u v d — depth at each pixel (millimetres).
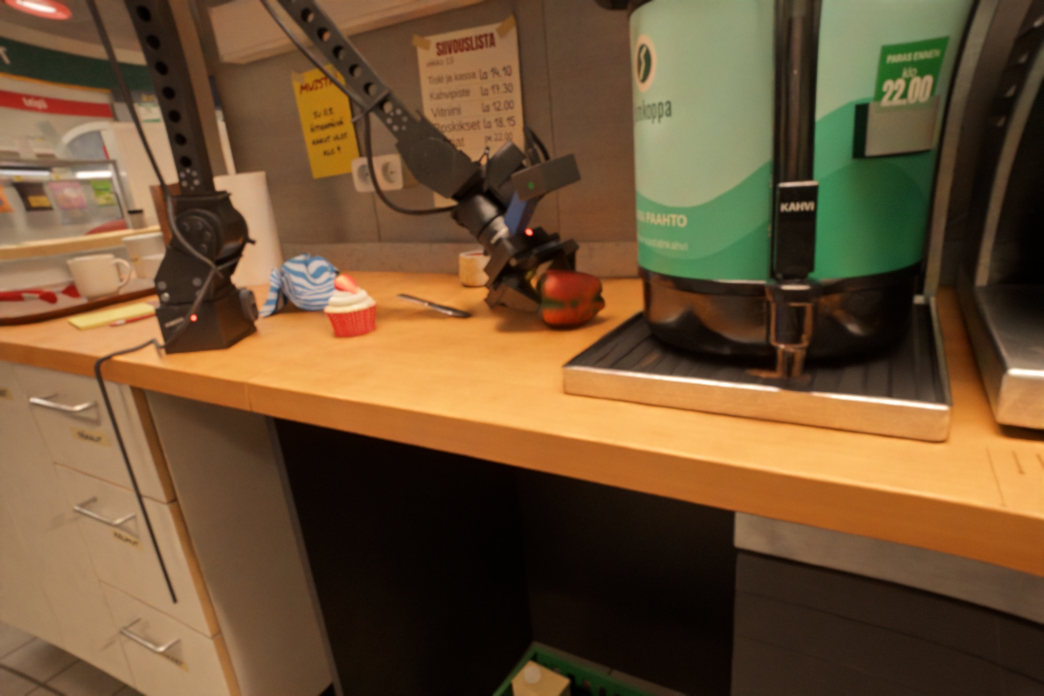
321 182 1338
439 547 1100
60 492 1144
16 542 1351
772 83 431
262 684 1107
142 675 1245
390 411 583
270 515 1093
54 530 1226
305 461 824
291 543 1139
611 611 1297
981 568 371
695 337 542
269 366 733
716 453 435
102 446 981
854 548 407
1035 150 547
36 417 1079
